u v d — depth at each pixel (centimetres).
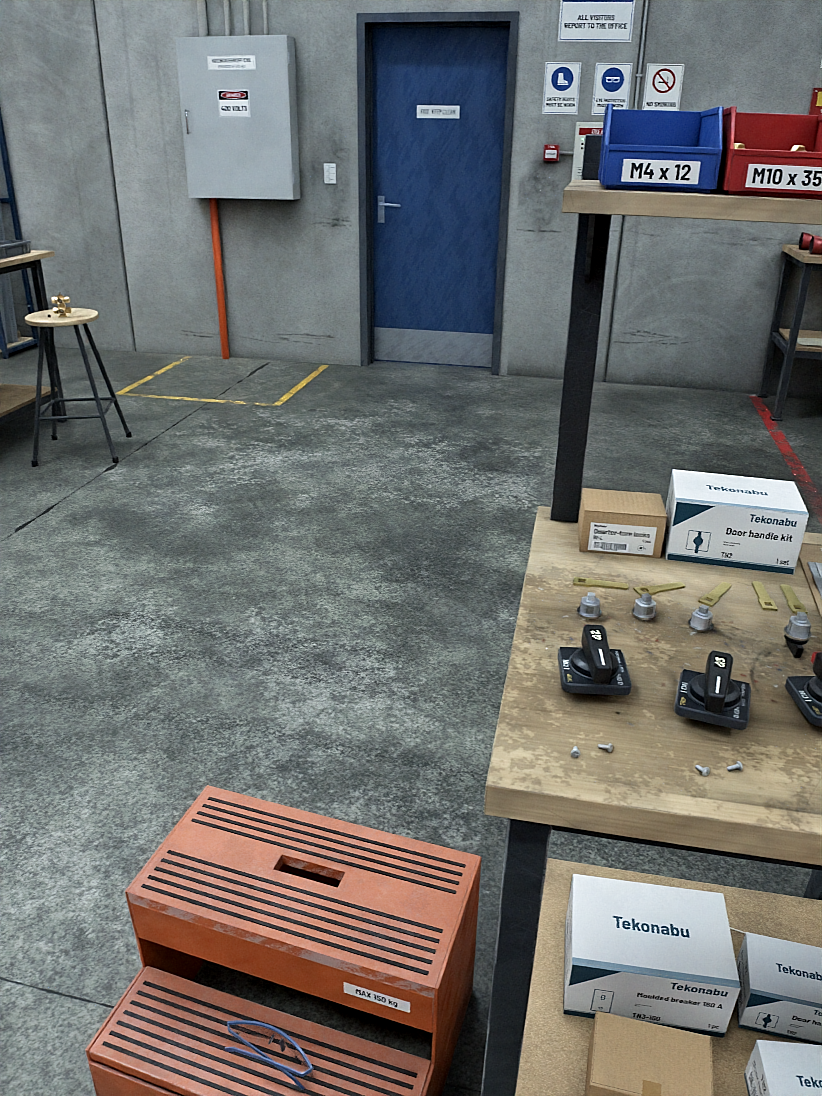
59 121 519.4
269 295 542.2
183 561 295.1
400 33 467.9
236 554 300.6
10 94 517.9
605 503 107.1
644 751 72.6
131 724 213.0
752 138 84.2
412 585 281.8
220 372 530.6
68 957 151.1
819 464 395.1
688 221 470.4
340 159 495.3
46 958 150.7
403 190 506.3
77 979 147.1
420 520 329.5
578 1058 116.1
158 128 508.9
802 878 170.3
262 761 201.3
